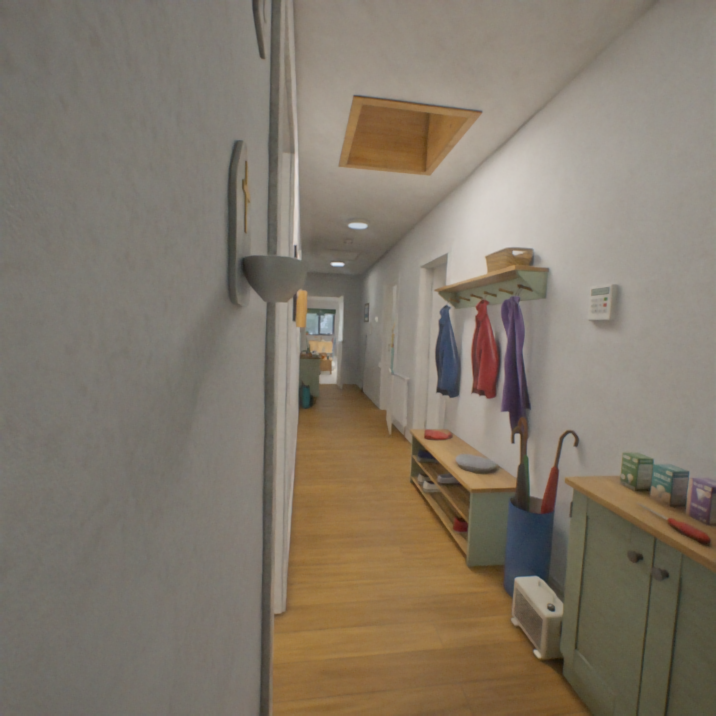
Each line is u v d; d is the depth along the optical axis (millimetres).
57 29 105
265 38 514
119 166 141
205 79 255
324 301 17248
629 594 1135
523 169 2243
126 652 157
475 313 2827
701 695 934
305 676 1400
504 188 2454
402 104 2068
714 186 1189
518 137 2304
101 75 128
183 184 215
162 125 182
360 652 1512
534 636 1551
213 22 273
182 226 215
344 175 3087
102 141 129
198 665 273
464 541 2237
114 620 146
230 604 398
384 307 6027
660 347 1356
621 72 1554
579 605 1341
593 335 1671
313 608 1740
